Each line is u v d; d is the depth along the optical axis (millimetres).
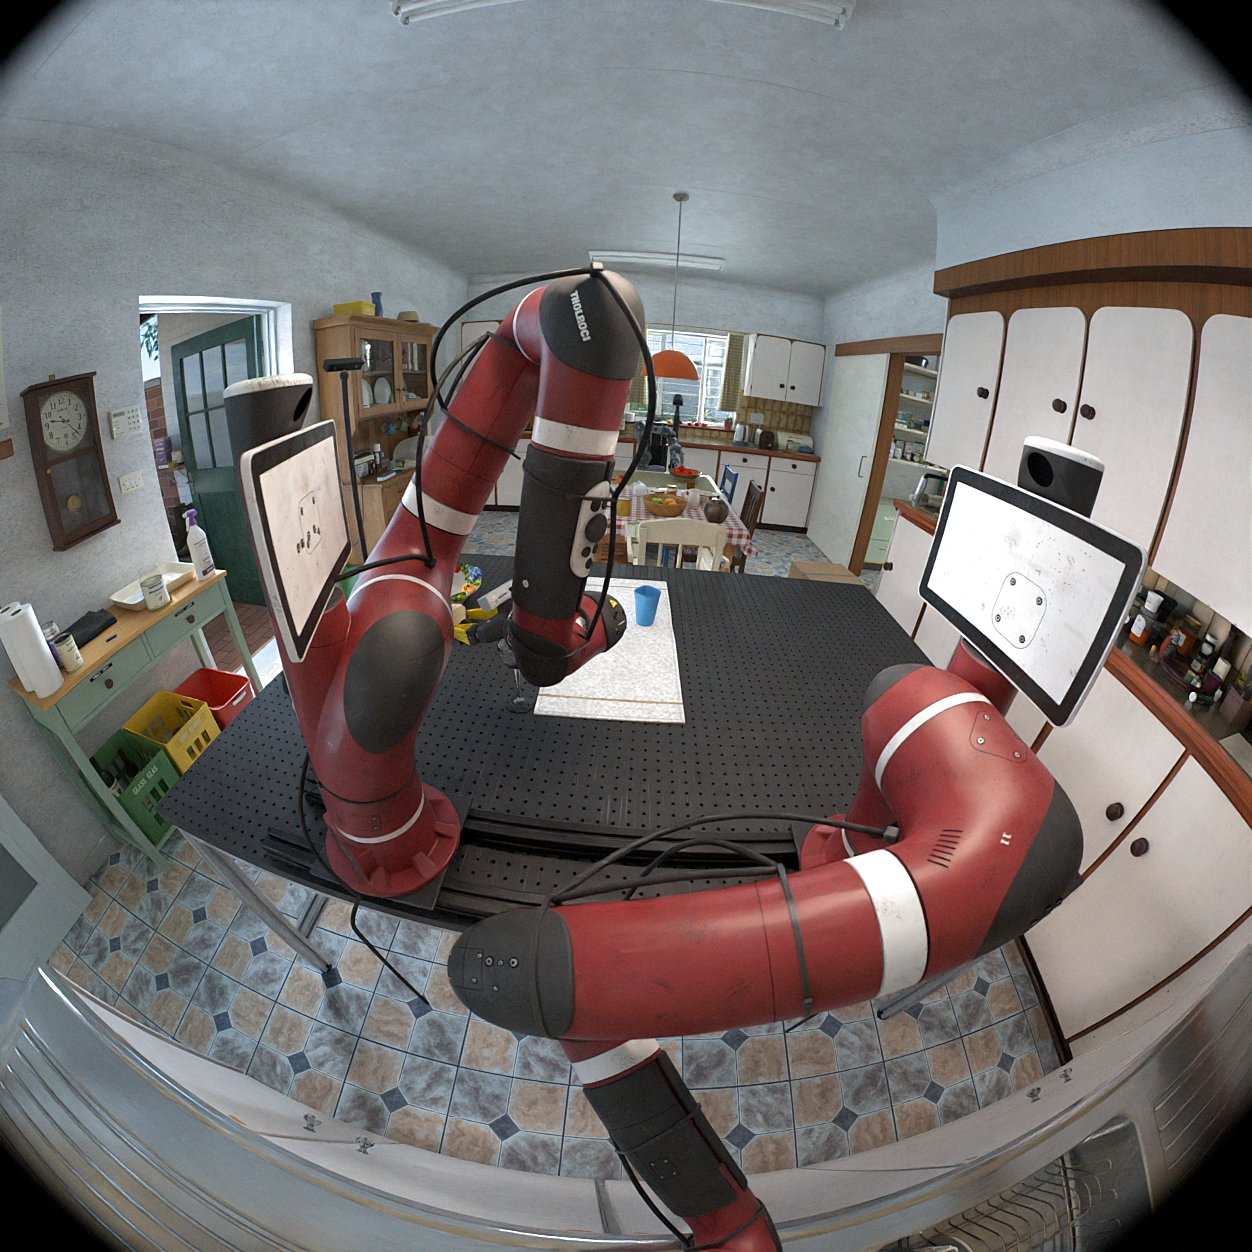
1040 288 1030
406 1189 225
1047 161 649
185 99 467
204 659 1642
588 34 724
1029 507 295
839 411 3935
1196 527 566
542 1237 164
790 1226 159
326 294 2171
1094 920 652
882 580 2359
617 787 756
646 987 218
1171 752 571
